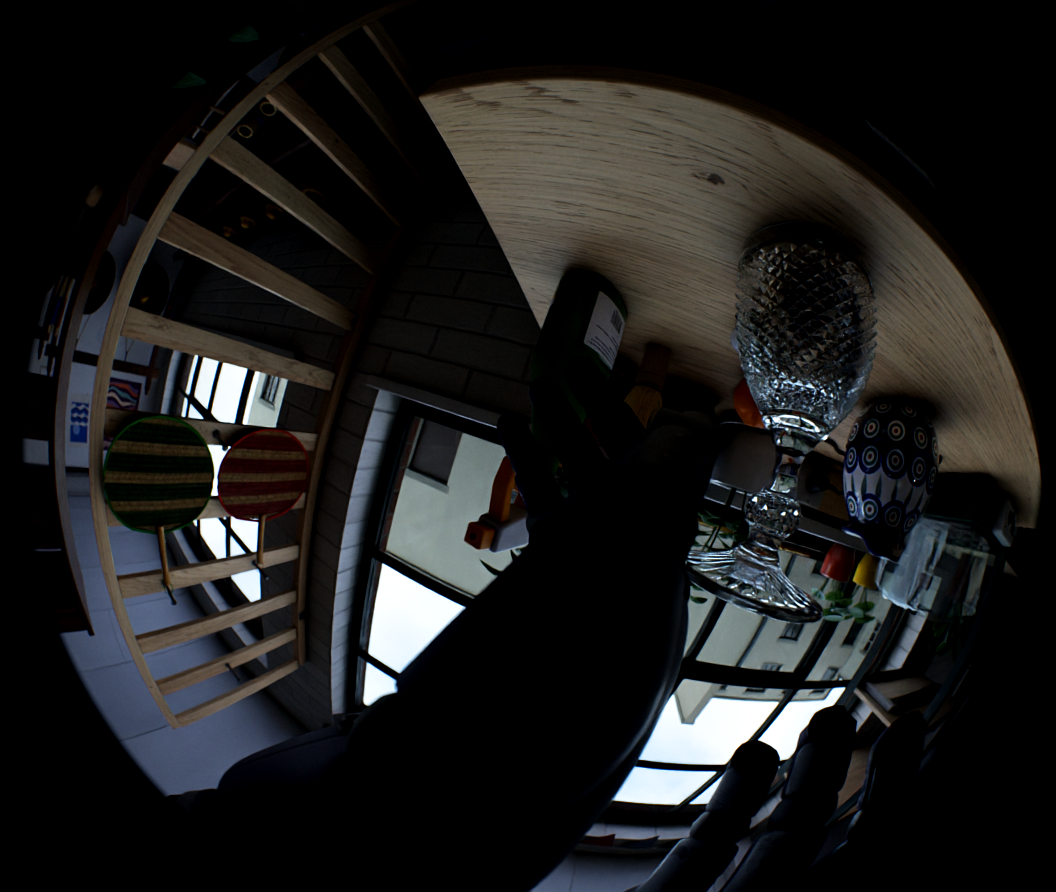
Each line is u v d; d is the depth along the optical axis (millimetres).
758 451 372
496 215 180
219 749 315
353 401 703
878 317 100
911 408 129
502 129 101
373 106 350
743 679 560
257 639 903
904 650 335
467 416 609
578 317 219
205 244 237
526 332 621
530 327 620
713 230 126
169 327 235
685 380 385
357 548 761
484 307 644
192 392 1190
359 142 442
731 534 433
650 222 143
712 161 83
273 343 806
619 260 193
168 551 1065
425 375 662
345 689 782
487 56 65
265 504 520
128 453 190
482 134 106
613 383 416
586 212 154
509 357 625
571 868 370
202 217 590
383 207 571
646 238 158
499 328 634
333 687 711
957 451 109
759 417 263
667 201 121
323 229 457
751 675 556
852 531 173
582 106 78
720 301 189
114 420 162
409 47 328
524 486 135
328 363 732
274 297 834
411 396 638
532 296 302
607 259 197
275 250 879
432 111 90
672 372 376
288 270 830
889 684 270
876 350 124
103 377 123
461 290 659
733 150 71
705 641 602
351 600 772
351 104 389
